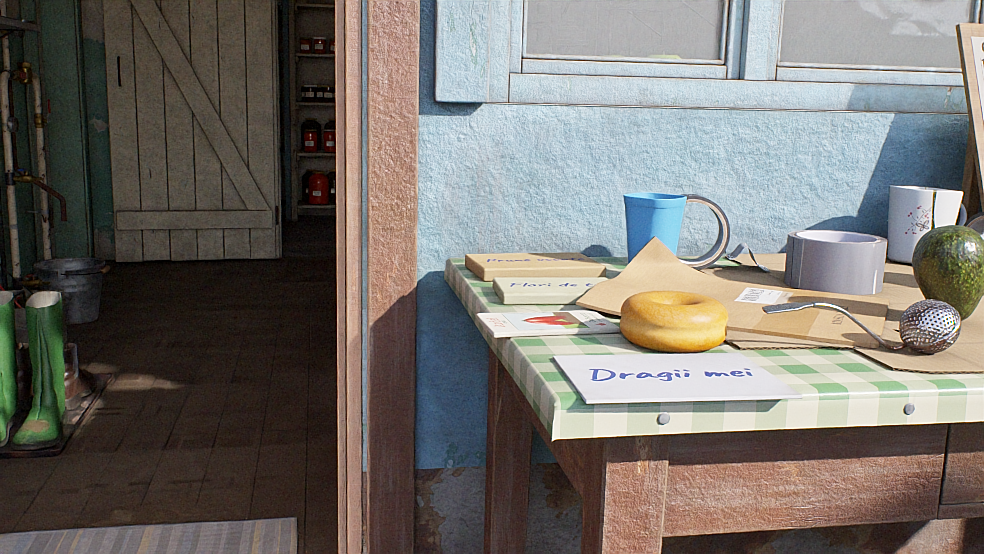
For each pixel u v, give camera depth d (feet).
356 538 4.287
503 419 3.912
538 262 3.683
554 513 4.450
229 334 12.204
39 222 13.495
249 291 14.785
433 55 3.941
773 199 4.345
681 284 3.472
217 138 16.695
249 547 6.554
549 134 4.095
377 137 3.915
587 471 2.556
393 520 4.254
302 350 11.550
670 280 3.488
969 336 2.863
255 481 7.691
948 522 4.869
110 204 16.925
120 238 16.614
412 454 4.210
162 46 16.158
